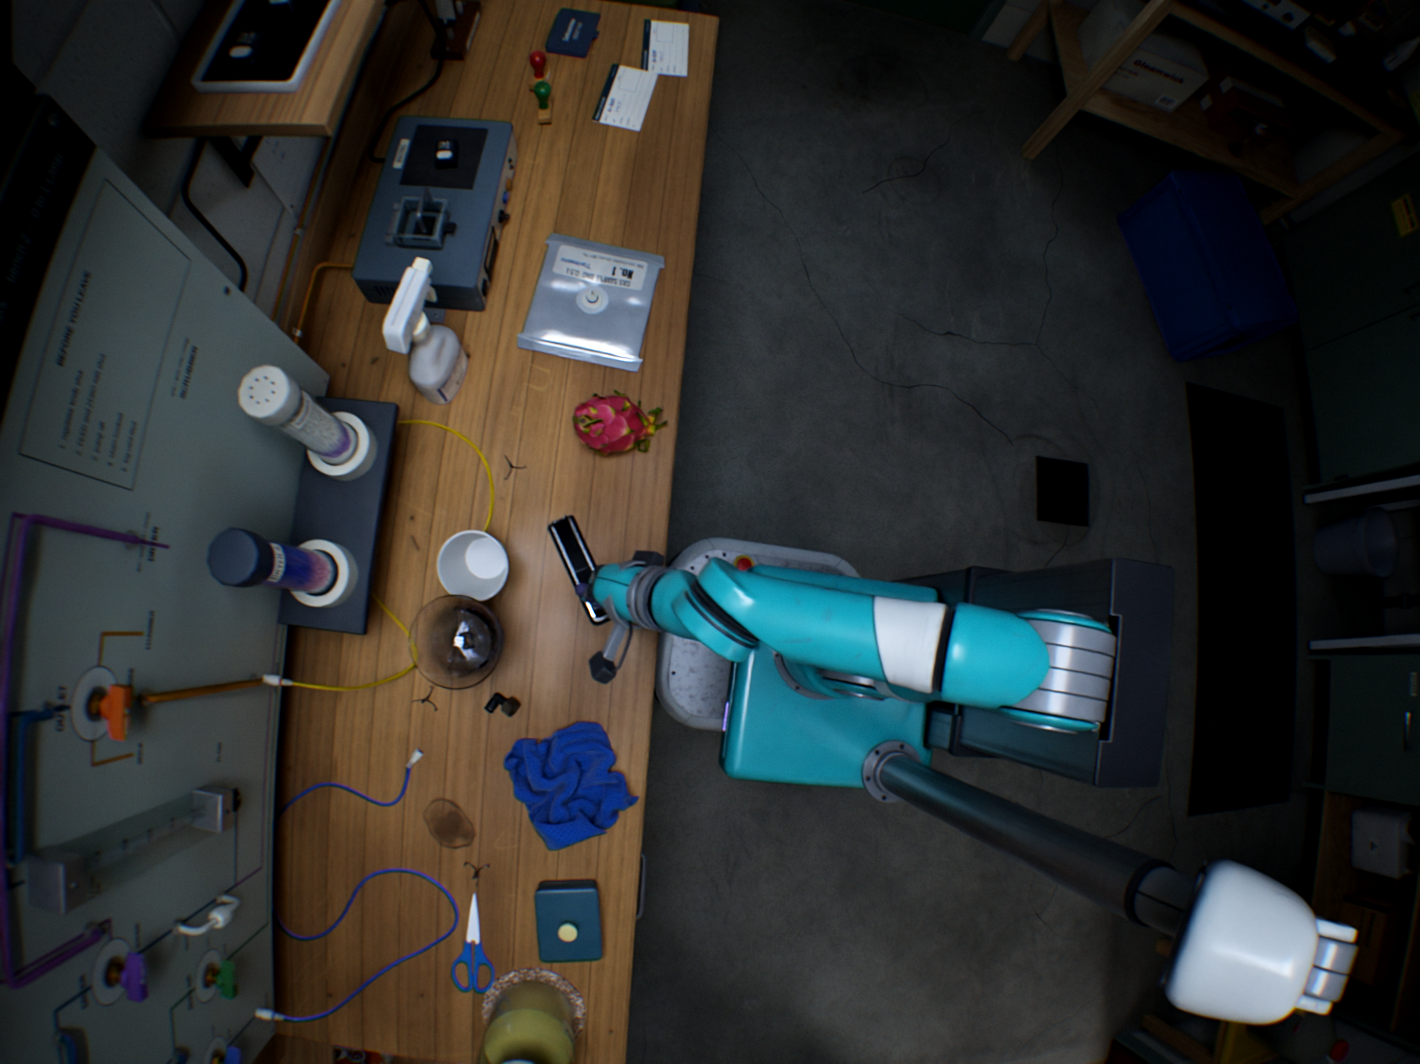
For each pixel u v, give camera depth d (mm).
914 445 1919
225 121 466
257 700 628
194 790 501
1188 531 2027
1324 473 2033
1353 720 1785
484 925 774
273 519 647
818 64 2109
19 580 293
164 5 433
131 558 417
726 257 1930
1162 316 2123
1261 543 2070
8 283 270
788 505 1836
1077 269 2124
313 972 727
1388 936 1585
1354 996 1588
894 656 476
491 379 888
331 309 871
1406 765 1548
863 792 1741
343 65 488
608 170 963
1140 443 2048
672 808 1667
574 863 805
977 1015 1676
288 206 754
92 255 335
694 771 1690
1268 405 2182
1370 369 1837
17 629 303
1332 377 2005
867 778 894
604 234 945
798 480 1852
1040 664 451
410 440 860
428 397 841
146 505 432
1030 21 2078
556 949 743
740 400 1865
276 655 671
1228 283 1843
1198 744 1910
